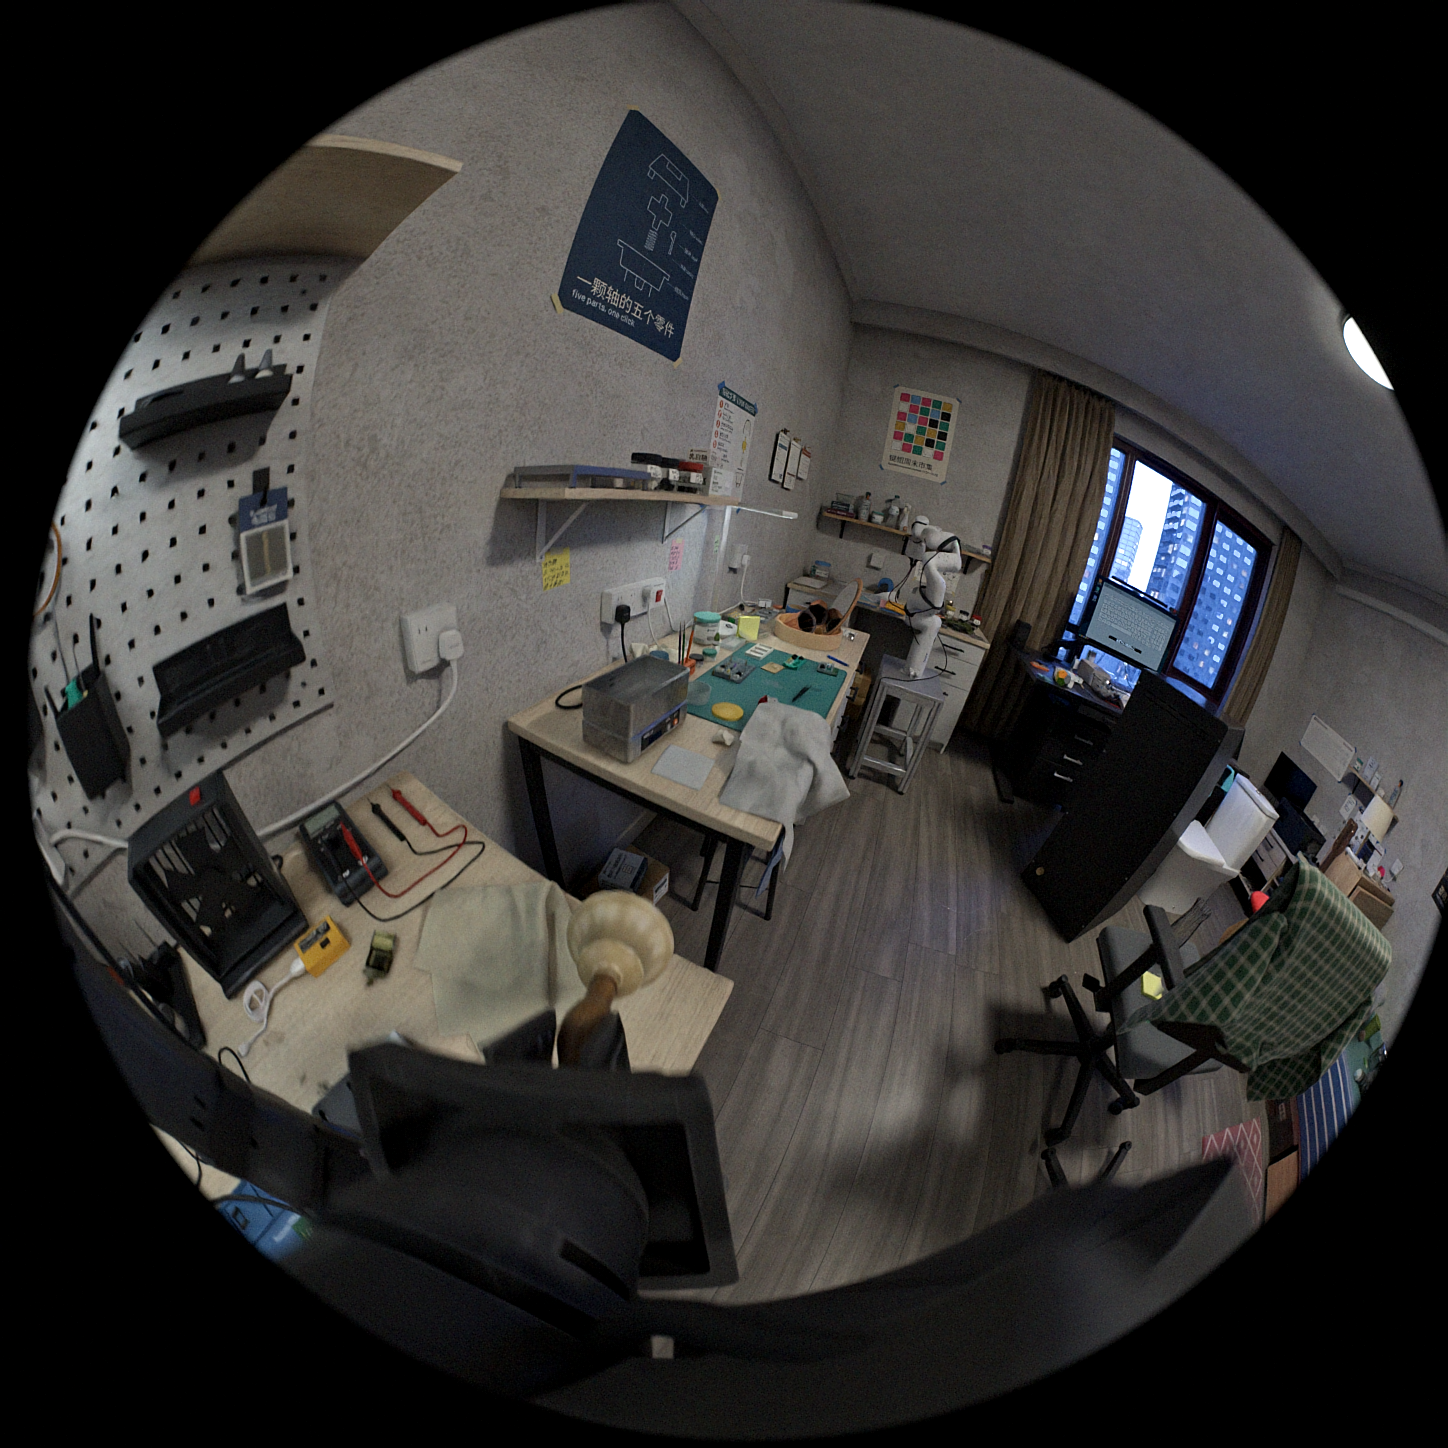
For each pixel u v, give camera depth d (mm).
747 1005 974
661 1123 71
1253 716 1595
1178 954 447
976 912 1338
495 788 743
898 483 2264
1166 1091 501
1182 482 1419
